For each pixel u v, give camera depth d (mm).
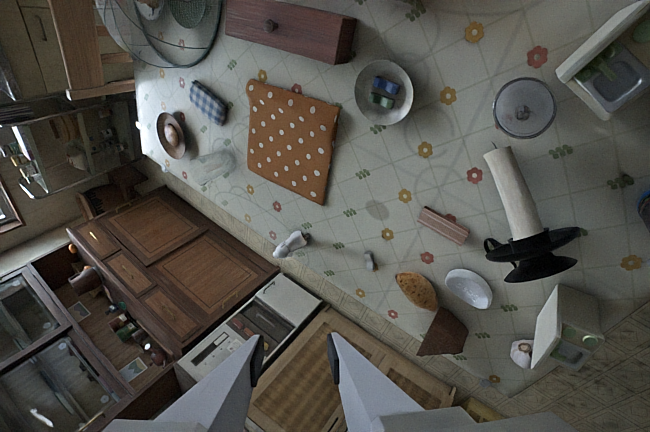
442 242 588
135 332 1738
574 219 439
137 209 2220
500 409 1624
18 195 2055
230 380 89
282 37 519
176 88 803
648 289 418
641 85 268
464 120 469
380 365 1736
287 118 641
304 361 1662
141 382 1744
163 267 1935
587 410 1321
